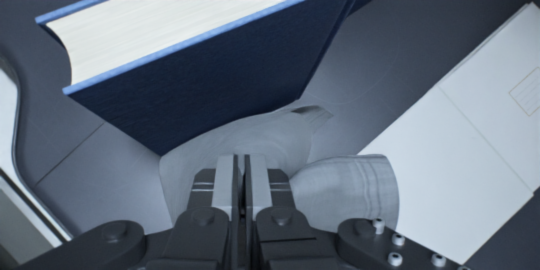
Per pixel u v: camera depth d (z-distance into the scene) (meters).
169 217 0.390
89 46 0.178
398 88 0.436
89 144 0.396
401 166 0.413
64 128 0.398
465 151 0.418
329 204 0.160
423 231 0.404
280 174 0.124
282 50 0.244
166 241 0.089
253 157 0.126
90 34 0.179
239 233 0.185
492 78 0.432
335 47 0.438
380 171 0.180
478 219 0.408
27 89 0.404
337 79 0.431
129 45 0.180
